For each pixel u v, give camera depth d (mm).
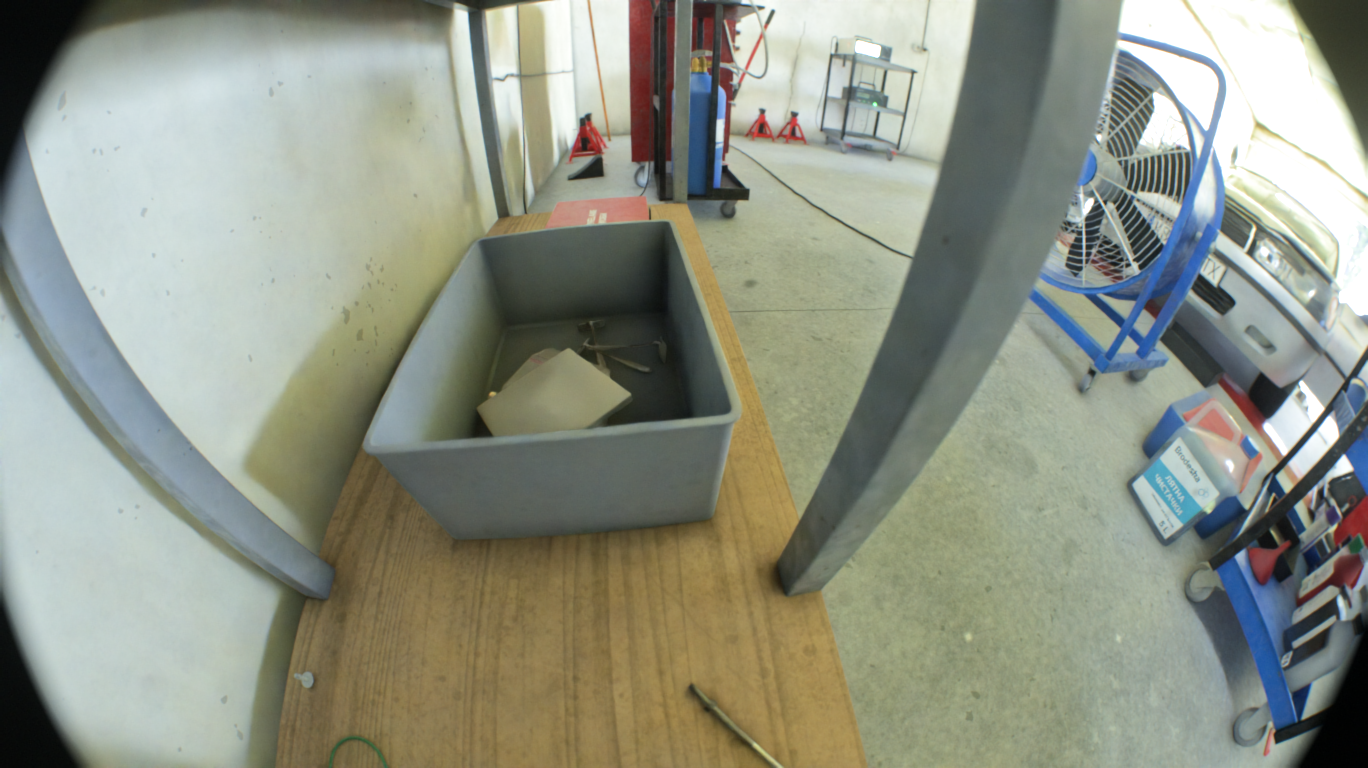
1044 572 489
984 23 77
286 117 297
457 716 248
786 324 974
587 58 2574
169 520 167
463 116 876
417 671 270
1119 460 649
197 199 195
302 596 335
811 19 2459
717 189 1372
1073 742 274
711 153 1273
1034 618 435
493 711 258
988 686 376
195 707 119
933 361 147
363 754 197
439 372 398
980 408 777
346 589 313
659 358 595
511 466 293
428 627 304
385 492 408
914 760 324
